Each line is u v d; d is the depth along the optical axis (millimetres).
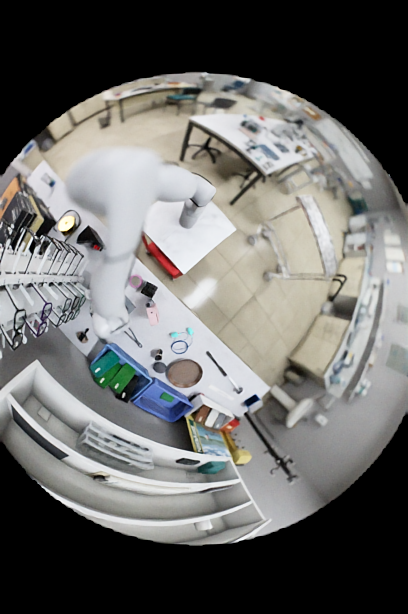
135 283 634
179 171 193
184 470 409
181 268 716
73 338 608
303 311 2062
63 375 413
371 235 1630
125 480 144
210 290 1617
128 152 66
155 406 739
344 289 1790
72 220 460
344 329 1416
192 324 750
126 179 80
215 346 804
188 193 250
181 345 756
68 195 81
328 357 1454
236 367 868
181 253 702
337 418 942
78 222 510
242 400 951
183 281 1532
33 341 351
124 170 72
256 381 943
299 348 2084
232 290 1678
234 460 533
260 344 1923
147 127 902
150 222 636
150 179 101
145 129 914
